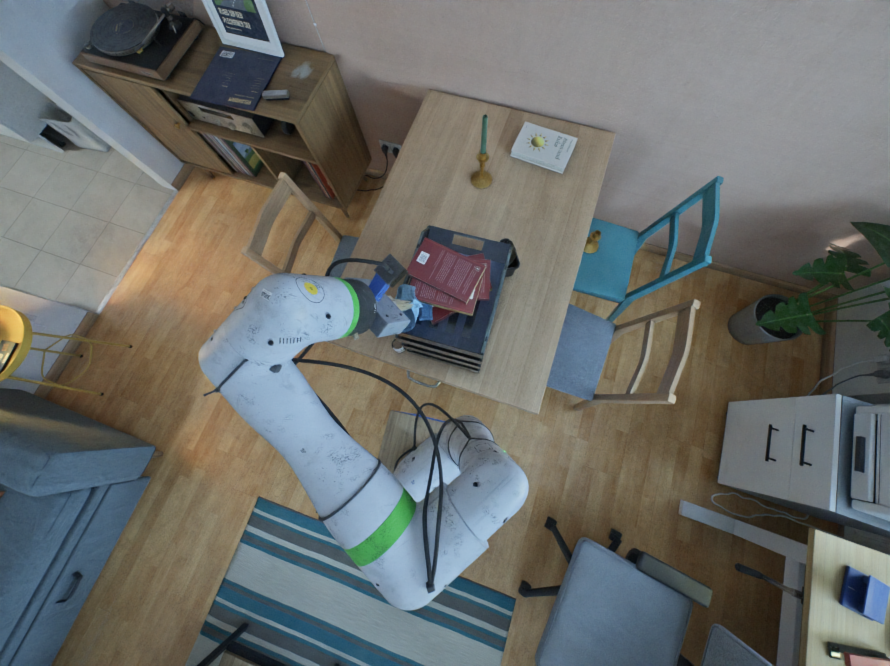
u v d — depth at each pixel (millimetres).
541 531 1686
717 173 1451
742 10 962
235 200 2288
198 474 1823
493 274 948
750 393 1823
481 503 523
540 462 1772
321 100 1534
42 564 1397
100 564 1654
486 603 1607
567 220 1305
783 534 1641
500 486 528
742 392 1826
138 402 1942
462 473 578
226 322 461
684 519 1675
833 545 1010
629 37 1109
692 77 1154
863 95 1047
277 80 1491
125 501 1678
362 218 2211
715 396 1826
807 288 1909
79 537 1515
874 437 1126
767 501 1682
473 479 546
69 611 1577
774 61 1042
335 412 1883
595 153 1382
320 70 1497
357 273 1279
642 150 1468
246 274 2135
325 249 2160
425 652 1565
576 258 1260
